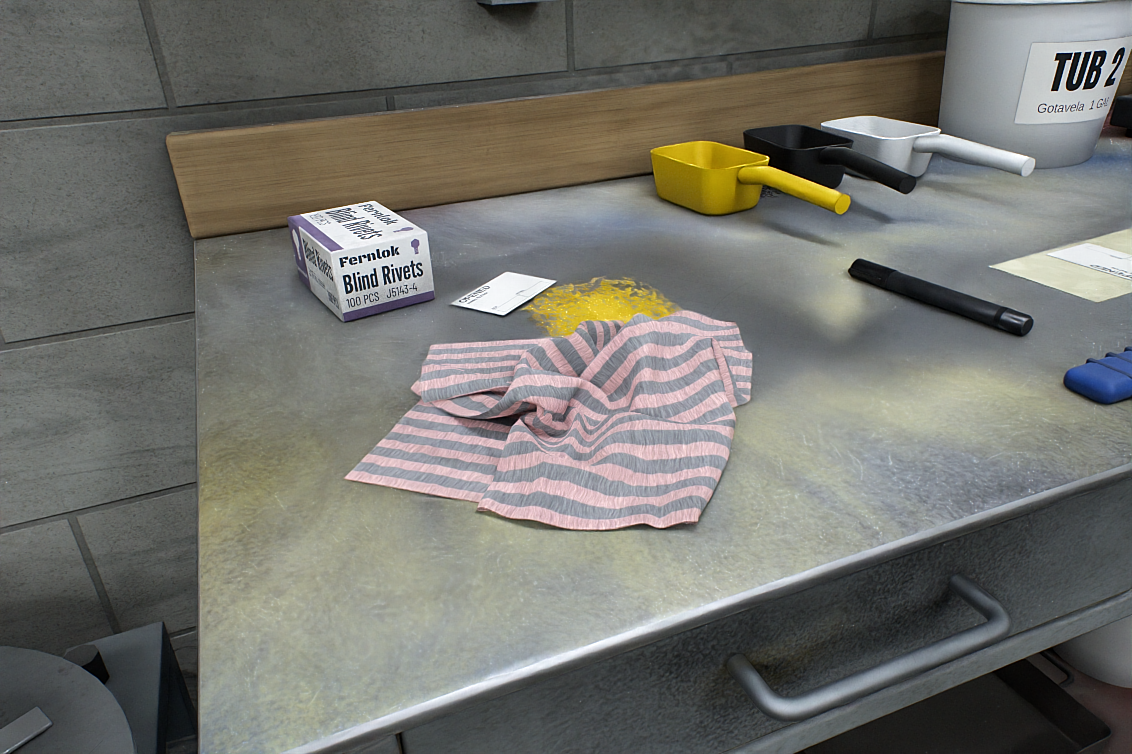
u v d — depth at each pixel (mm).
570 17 879
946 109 949
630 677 380
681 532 380
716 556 364
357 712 298
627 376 478
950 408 468
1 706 712
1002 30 856
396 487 416
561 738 379
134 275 823
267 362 556
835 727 471
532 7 859
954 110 933
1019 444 434
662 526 378
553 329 585
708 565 359
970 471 414
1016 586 476
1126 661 1118
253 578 364
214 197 787
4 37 707
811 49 1007
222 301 657
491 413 444
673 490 396
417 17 821
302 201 819
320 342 581
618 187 916
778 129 933
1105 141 1001
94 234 794
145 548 951
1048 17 829
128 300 831
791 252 707
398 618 338
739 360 517
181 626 1013
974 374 503
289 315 627
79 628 963
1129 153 947
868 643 444
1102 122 901
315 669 316
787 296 622
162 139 782
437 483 417
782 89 974
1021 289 615
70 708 706
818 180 853
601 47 905
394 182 845
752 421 464
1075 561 489
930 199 826
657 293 637
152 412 887
